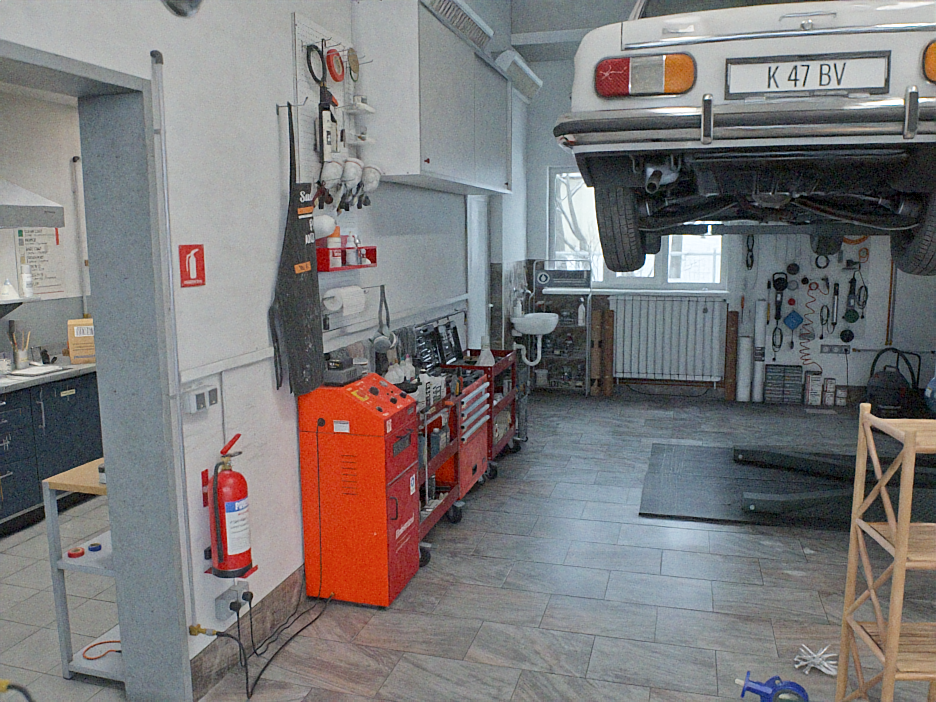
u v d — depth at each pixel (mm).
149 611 2768
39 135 5318
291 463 3531
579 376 8322
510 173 6011
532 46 7542
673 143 2862
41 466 4658
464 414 4706
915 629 2510
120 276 2591
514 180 7826
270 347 3272
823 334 7792
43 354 5083
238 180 3033
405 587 3813
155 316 2574
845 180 2956
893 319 7563
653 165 3079
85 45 2225
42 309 5410
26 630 3378
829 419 7137
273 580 3402
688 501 4938
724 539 4363
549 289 8488
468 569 4015
